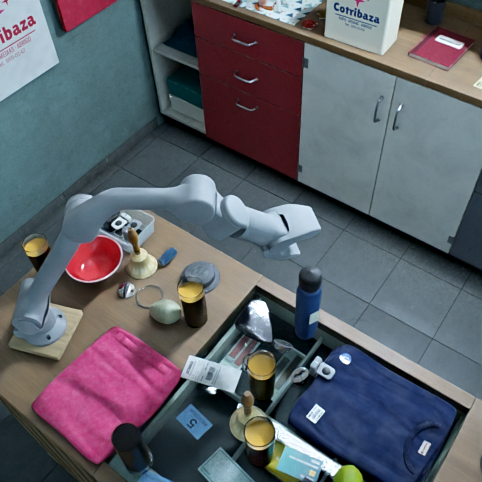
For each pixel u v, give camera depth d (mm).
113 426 1227
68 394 1276
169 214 2852
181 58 2823
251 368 1191
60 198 2877
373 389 1255
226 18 2398
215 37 2514
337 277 2581
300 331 1325
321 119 2455
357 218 2794
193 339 1374
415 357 2322
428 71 2034
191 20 2937
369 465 1155
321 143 2554
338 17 2098
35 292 1233
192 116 3134
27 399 1291
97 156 2969
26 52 2256
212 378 1309
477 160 2102
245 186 2954
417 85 2047
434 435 1193
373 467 1152
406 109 2147
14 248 2752
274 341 1334
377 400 1239
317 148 2591
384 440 1185
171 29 2931
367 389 1256
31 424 1356
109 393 1272
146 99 3083
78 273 1466
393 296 2508
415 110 2124
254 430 1109
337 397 1246
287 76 2408
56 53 2449
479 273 2567
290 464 1182
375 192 2551
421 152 2240
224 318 1407
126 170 3060
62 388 1283
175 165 3069
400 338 2378
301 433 1210
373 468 1151
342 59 2174
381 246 2682
